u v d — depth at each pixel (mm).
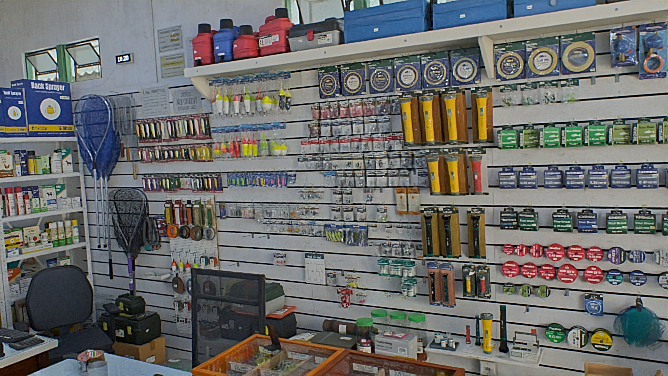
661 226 2524
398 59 3052
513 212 2799
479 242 2903
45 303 3737
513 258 2876
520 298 2878
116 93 4089
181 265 4033
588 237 2684
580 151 2664
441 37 2652
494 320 2972
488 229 2927
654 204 2529
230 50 3389
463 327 3050
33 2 4733
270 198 3635
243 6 3616
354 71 3195
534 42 2685
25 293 4108
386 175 3167
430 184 2962
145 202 4244
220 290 2681
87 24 4410
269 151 3601
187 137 3902
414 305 3187
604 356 2700
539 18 2424
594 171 2570
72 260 4742
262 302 2542
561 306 2779
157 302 4287
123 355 3920
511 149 2826
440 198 3044
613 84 2565
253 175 3673
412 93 2916
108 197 4294
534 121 2757
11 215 4042
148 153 4145
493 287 2944
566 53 2611
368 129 3192
